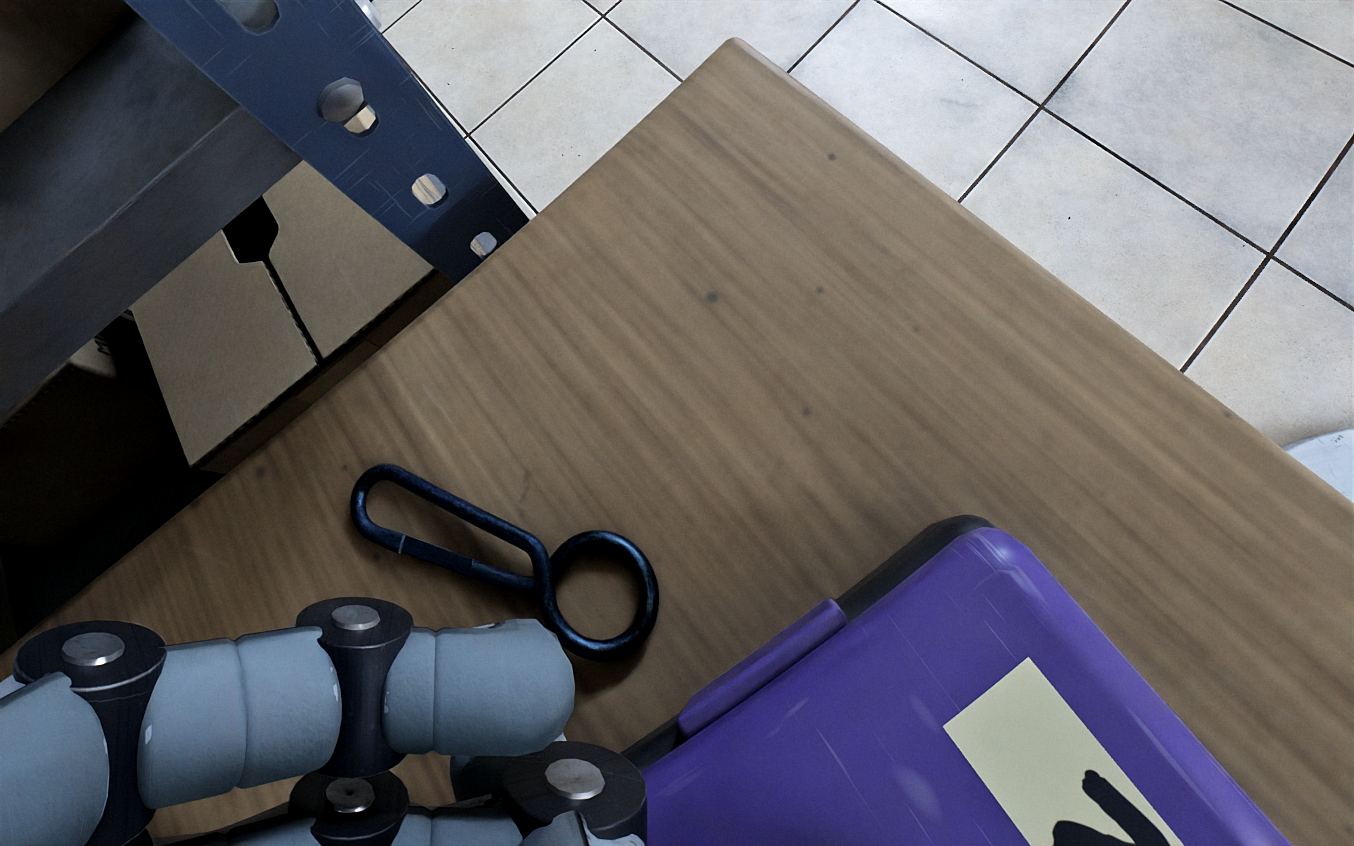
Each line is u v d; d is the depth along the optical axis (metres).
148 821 0.060
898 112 1.032
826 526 0.146
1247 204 0.791
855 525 0.144
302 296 0.403
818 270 0.178
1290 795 0.097
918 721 0.093
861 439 0.153
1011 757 0.087
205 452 0.369
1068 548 0.128
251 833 0.066
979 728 0.090
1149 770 0.081
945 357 0.156
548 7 1.376
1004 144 0.949
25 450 0.453
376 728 0.071
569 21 1.342
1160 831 0.077
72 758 0.055
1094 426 0.137
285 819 0.068
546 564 0.155
